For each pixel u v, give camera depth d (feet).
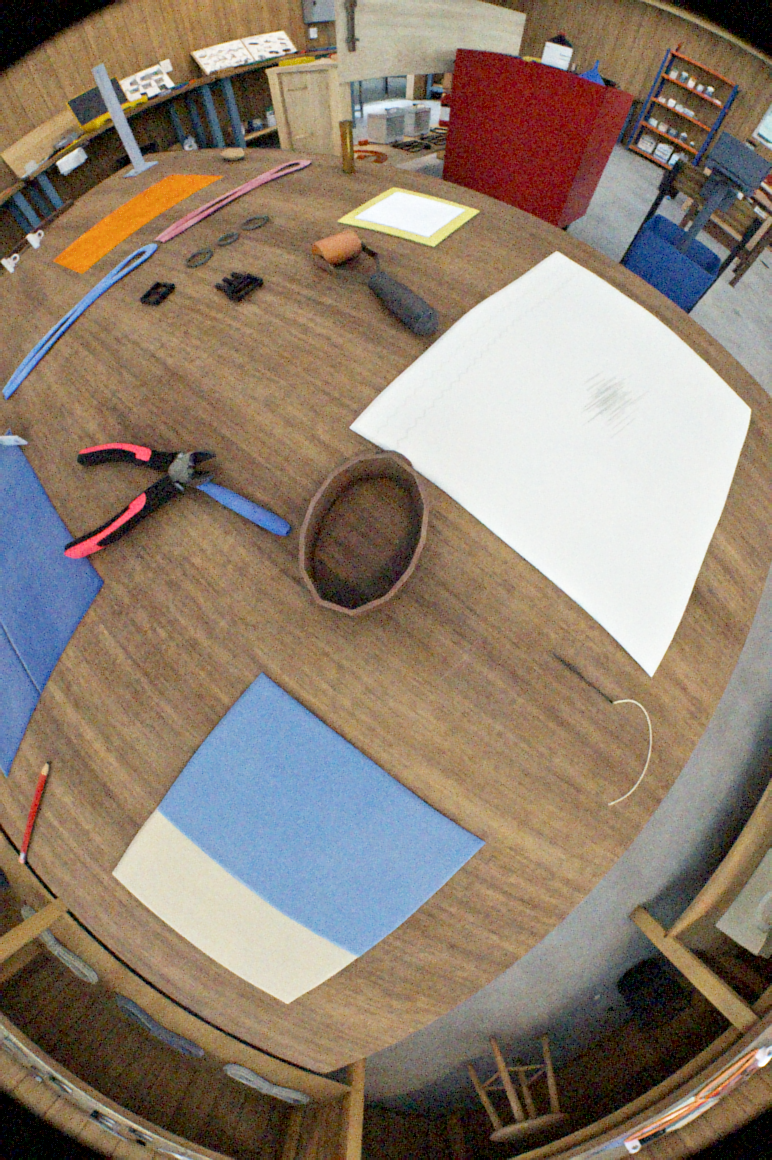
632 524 0.837
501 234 1.022
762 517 0.865
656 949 2.740
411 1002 0.625
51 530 0.806
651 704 0.773
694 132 3.863
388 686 0.774
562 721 0.767
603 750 0.756
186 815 0.701
